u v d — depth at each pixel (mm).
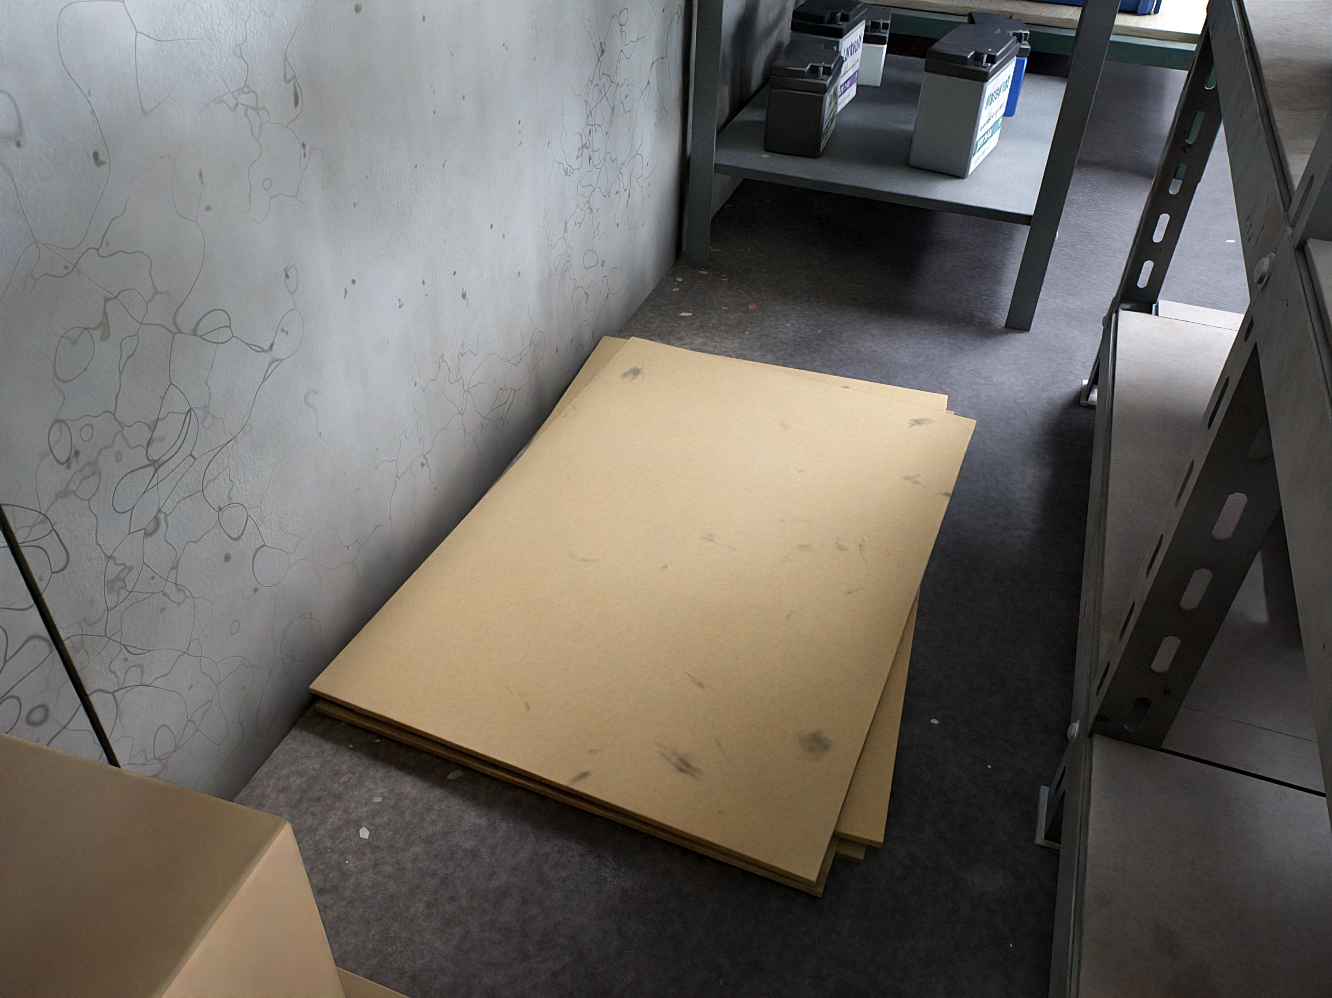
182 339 571
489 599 841
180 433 587
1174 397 946
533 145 913
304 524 722
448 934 650
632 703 762
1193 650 585
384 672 777
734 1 1357
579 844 702
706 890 679
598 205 1085
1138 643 595
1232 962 531
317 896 667
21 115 450
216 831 111
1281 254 461
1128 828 590
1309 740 644
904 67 1618
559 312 1055
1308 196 449
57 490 516
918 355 1217
